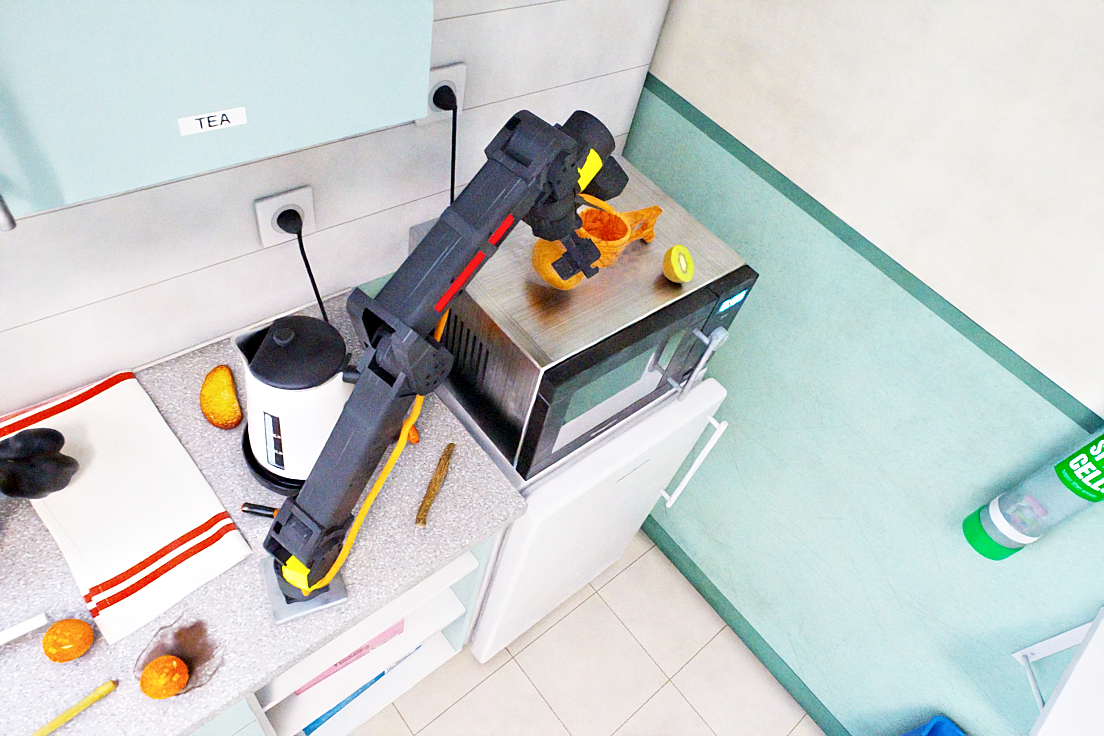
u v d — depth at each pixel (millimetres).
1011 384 1083
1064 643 1201
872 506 1393
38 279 842
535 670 1775
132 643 816
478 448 1081
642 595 1962
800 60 1118
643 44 1278
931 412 1207
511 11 1025
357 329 710
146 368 1040
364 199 1096
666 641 1896
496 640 1600
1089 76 857
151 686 761
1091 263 937
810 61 1106
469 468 1056
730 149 1287
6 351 881
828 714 1788
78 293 889
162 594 852
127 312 956
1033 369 1048
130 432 971
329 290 1191
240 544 901
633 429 1251
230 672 819
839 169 1146
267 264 1059
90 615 824
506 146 691
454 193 1226
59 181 489
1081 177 905
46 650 767
